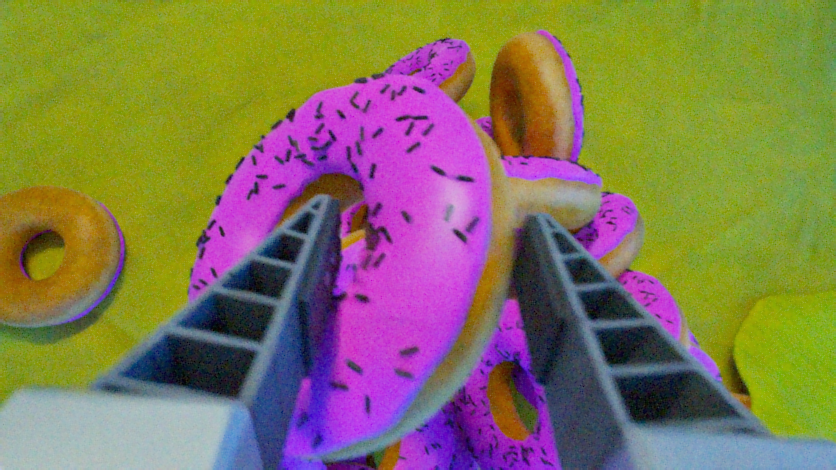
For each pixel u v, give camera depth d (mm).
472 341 91
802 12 456
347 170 118
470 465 268
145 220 359
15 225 321
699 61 434
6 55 378
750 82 434
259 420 58
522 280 98
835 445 52
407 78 119
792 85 437
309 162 126
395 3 419
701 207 402
